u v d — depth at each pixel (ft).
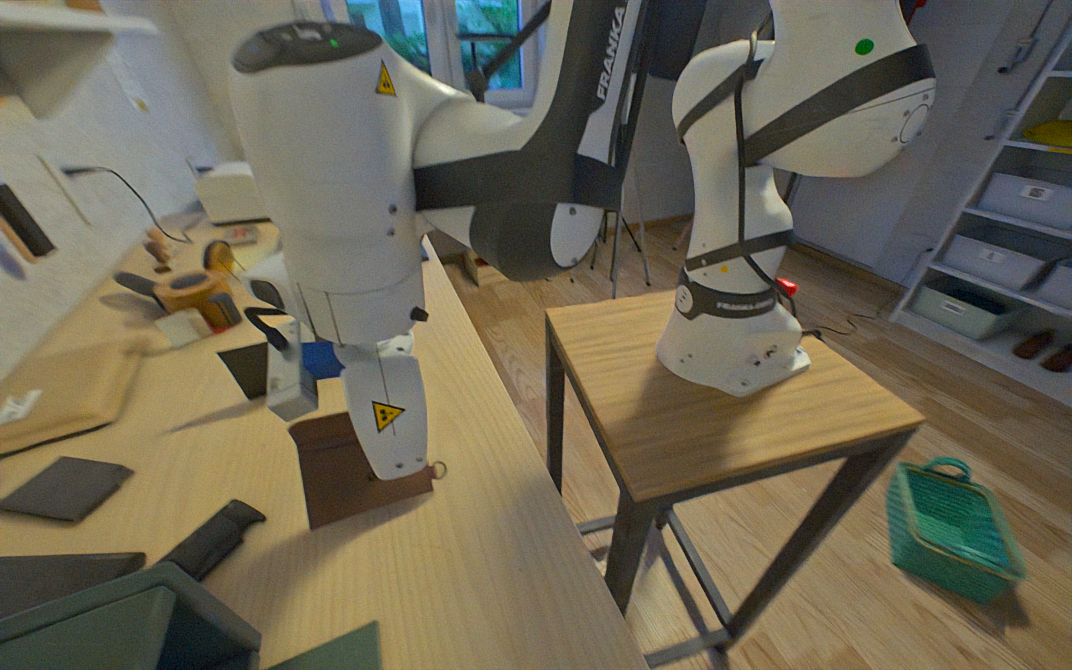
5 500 1.413
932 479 4.337
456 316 2.445
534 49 8.250
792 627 3.616
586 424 5.561
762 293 1.583
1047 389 6.010
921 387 6.167
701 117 1.413
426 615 1.159
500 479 1.523
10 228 2.117
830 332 7.355
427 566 1.268
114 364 1.967
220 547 1.296
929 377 6.354
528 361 6.674
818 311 7.939
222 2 5.925
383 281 0.844
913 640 3.538
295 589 1.214
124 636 0.520
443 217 0.865
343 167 0.667
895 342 7.107
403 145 0.745
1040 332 6.480
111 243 3.127
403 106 0.739
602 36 0.668
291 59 0.584
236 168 3.627
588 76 0.683
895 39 0.993
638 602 3.779
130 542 1.329
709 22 9.079
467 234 0.843
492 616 1.157
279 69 0.581
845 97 1.025
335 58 0.599
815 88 1.069
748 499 4.640
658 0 0.760
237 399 1.869
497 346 7.008
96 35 2.610
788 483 4.810
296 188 0.671
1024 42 6.001
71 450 1.632
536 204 0.724
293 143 0.626
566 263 0.852
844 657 3.439
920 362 6.656
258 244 3.335
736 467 1.458
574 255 0.847
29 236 2.164
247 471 1.552
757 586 2.765
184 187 4.634
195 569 1.241
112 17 2.481
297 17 6.332
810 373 1.877
